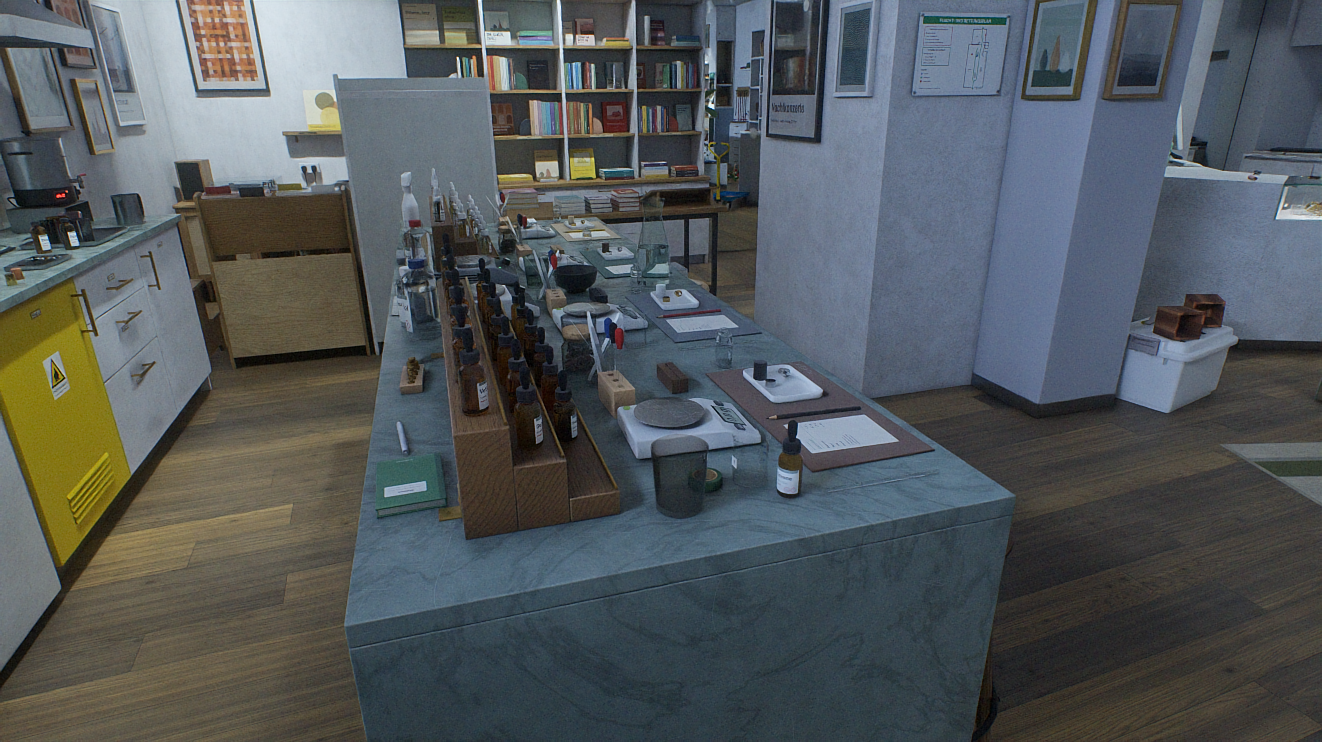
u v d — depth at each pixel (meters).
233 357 4.137
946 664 1.060
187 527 2.623
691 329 1.690
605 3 6.046
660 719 0.932
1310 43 5.231
